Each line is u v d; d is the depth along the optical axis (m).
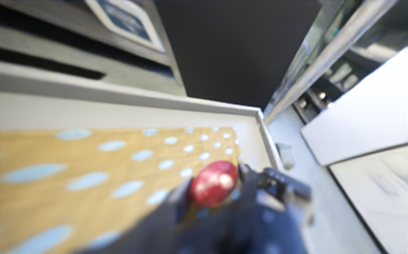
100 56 0.730
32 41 0.639
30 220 0.078
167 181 0.105
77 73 0.616
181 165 0.117
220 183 0.096
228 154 0.151
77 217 0.082
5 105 0.102
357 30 0.109
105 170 0.095
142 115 0.131
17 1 0.550
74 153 0.096
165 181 0.104
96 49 0.748
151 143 0.117
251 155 0.171
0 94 0.105
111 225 0.083
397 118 0.702
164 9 0.259
